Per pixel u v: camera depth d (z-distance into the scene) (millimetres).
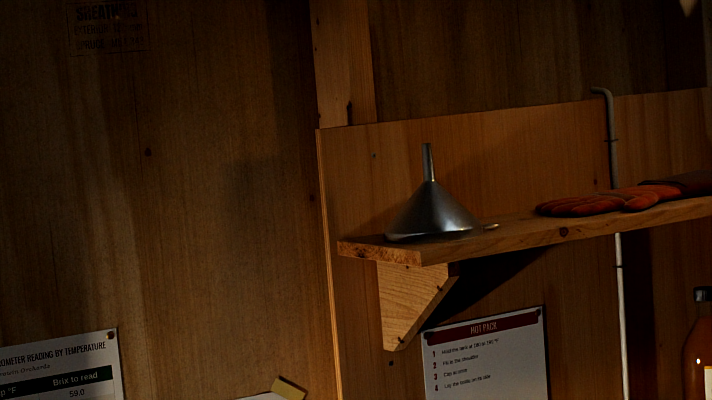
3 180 1662
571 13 2080
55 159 1694
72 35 1696
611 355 2018
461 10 1980
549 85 2065
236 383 1831
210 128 1795
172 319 1781
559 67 2073
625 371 2022
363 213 1797
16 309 1678
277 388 1860
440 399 1869
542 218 1820
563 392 1977
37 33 1674
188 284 1790
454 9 1974
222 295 1815
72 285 1712
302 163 1864
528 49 2042
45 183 1689
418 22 1945
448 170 1859
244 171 1822
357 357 1803
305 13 1856
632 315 2035
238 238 1823
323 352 1894
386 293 1797
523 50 2038
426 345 1854
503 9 2017
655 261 2052
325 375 1898
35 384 1693
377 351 1818
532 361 1944
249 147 1824
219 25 1794
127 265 1747
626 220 1770
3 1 1651
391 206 1818
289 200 1857
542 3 2051
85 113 1710
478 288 1893
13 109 1664
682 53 2145
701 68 2114
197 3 1777
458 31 1979
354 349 1800
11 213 1669
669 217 1807
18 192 1672
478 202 1886
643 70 2156
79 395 1722
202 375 1806
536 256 1940
